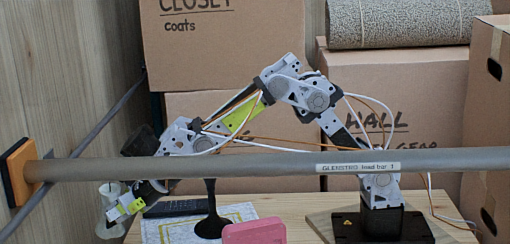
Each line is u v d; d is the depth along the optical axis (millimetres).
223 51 1323
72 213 1099
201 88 1357
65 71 1087
